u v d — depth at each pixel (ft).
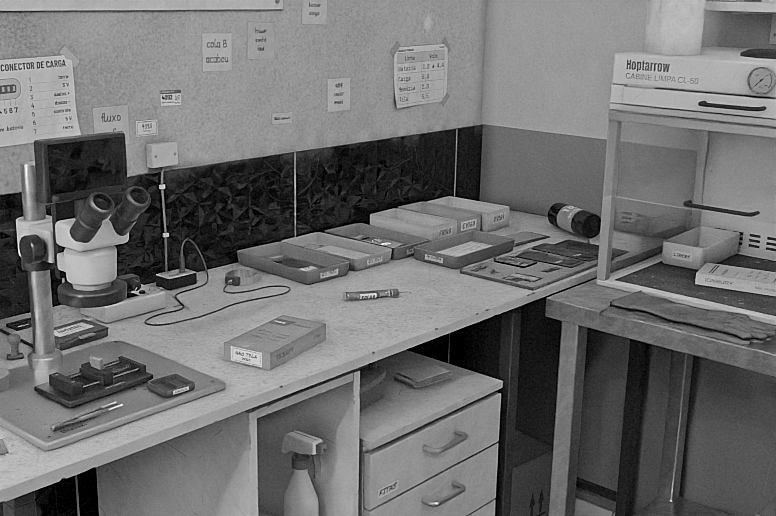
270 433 6.281
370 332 5.877
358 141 8.061
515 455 8.625
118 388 4.837
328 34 7.596
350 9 7.721
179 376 4.976
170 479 5.714
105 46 6.202
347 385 5.735
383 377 6.445
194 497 5.586
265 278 6.912
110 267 4.672
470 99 9.059
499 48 8.974
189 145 6.819
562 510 6.922
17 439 4.425
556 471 6.896
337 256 7.173
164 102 6.600
